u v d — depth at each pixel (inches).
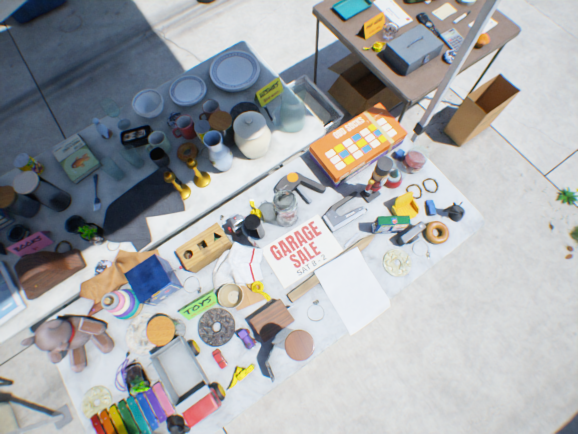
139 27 116.05
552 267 83.86
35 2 114.67
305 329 53.63
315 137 65.26
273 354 52.54
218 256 57.30
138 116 68.39
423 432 72.97
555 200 89.76
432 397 75.20
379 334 80.13
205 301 53.40
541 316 80.08
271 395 76.54
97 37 115.24
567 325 79.17
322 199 60.93
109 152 65.79
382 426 73.66
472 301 81.85
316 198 61.03
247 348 52.29
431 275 84.33
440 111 100.14
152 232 59.94
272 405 75.84
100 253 58.97
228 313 54.36
